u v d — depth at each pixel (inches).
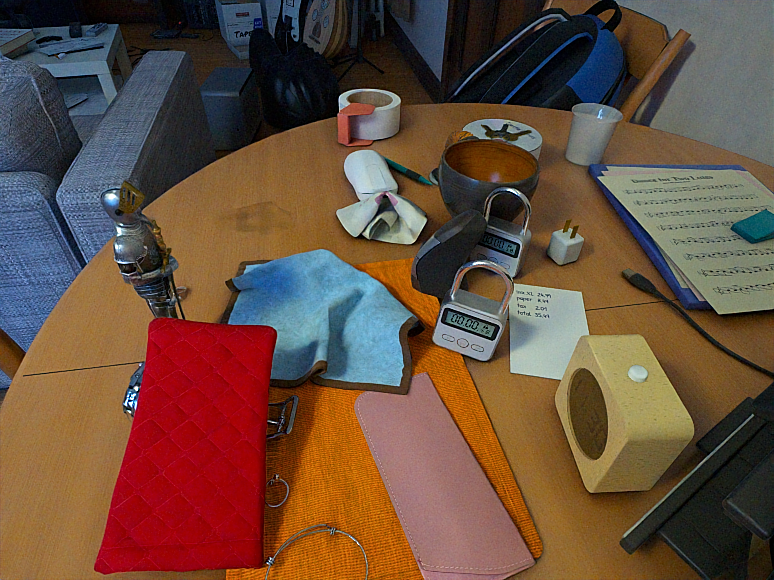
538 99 39.98
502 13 76.44
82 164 36.51
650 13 44.51
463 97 47.22
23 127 34.85
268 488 14.42
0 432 15.69
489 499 14.09
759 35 34.46
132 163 36.79
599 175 28.40
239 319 19.38
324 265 20.03
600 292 21.47
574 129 34.16
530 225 25.20
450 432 15.68
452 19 96.50
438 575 12.75
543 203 26.82
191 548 12.29
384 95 33.07
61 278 38.14
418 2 120.57
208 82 87.26
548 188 28.04
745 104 36.08
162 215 25.01
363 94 33.33
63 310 19.81
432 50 113.04
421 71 121.74
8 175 34.06
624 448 12.65
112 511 12.23
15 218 34.30
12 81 35.27
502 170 24.78
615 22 39.17
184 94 53.13
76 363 17.83
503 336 19.37
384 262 22.43
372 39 147.69
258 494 13.31
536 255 23.33
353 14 135.70
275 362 17.80
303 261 19.88
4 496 14.17
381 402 16.58
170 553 12.07
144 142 39.64
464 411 16.58
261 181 27.79
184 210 25.40
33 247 36.03
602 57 38.50
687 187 27.02
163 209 25.42
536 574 13.00
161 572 12.81
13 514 13.80
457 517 13.62
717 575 9.72
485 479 14.58
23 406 16.43
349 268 20.17
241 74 90.72
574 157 31.00
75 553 13.09
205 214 25.18
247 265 22.06
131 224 14.31
